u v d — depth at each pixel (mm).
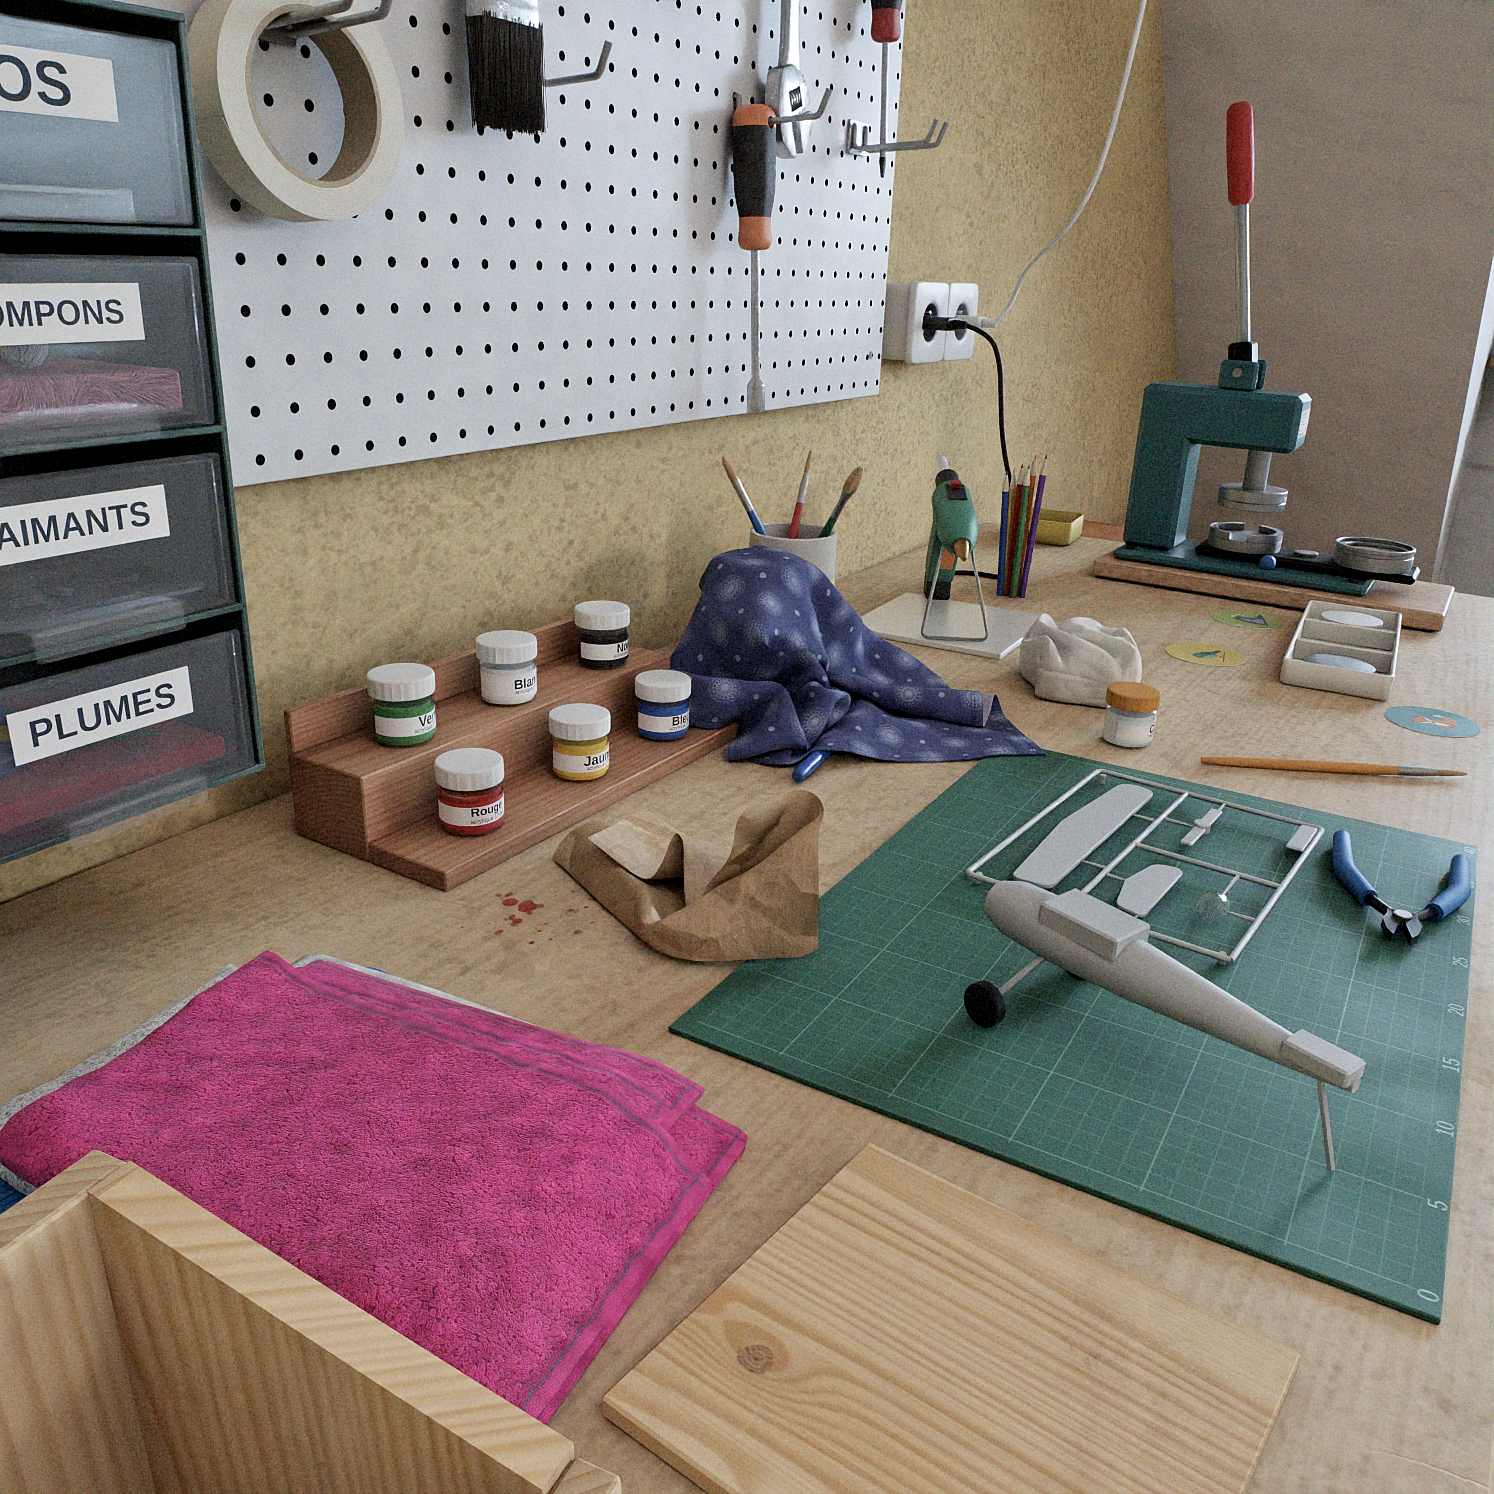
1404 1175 451
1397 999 564
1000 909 543
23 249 531
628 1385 349
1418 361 2072
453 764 662
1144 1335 372
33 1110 406
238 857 662
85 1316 212
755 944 572
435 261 725
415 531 792
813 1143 463
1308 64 1763
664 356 934
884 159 1089
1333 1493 332
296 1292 201
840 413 1238
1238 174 1215
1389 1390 364
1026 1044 522
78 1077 426
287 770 747
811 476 1217
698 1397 347
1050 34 1472
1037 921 528
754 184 932
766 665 850
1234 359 1264
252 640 704
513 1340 347
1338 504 2407
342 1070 439
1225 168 1952
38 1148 395
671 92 871
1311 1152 462
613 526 966
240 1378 207
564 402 850
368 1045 453
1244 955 597
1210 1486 325
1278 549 1306
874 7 1044
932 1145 464
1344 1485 334
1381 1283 401
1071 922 512
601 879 631
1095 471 2020
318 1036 457
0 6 415
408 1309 345
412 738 683
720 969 575
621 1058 477
